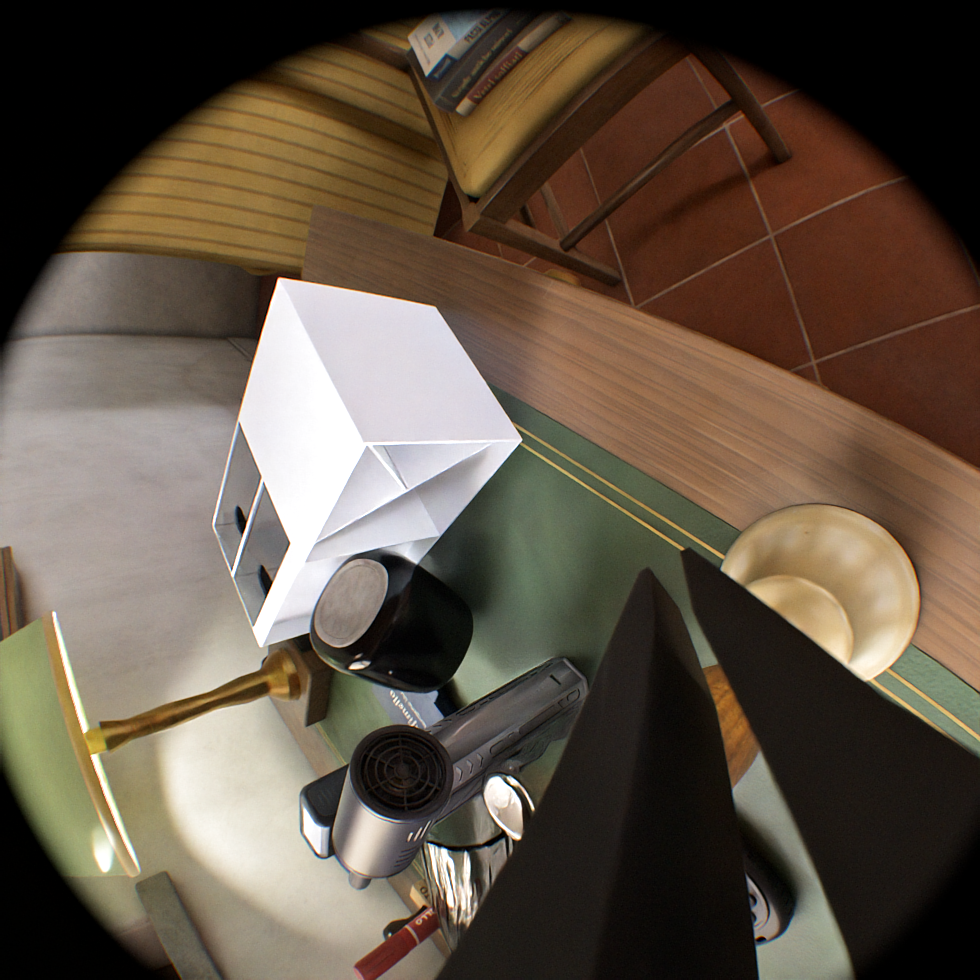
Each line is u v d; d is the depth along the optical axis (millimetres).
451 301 310
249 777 642
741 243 830
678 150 671
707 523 226
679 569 240
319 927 520
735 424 209
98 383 1447
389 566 301
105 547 891
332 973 483
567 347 259
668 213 905
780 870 230
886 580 168
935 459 160
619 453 250
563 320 257
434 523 363
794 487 197
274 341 257
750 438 206
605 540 266
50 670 331
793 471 196
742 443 208
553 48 511
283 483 280
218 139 703
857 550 172
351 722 541
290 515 282
